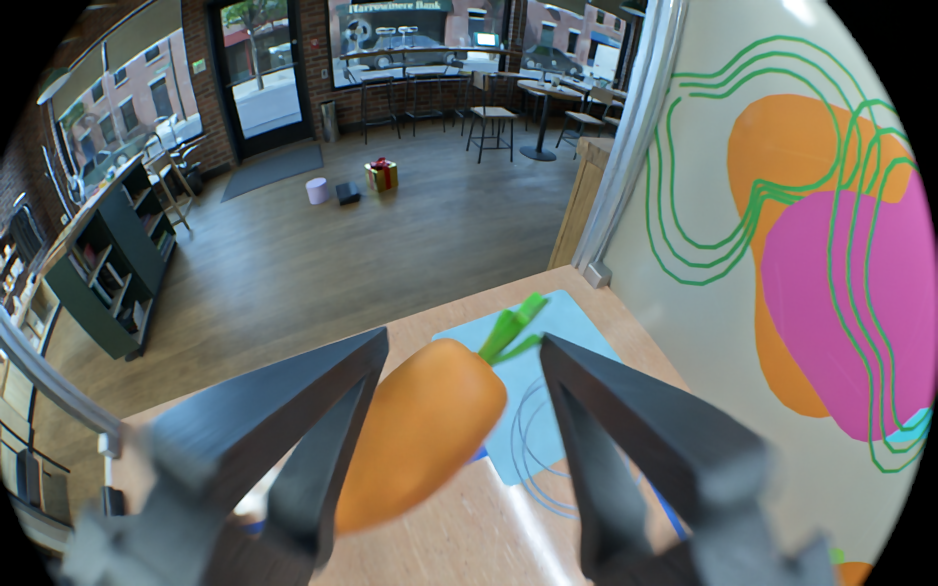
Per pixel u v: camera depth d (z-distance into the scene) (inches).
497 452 14.30
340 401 3.06
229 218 75.64
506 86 129.16
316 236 68.76
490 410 3.36
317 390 2.23
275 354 48.16
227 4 44.73
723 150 9.65
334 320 53.48
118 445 10.57
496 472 13.74
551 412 15.70
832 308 5.98
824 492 5.20
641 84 11.24
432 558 10.96
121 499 8.15
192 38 44.95
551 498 12.89
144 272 46.83
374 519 3.26
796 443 8.24
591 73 112.57
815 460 6.58
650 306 18.57
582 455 2.63
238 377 1.99
